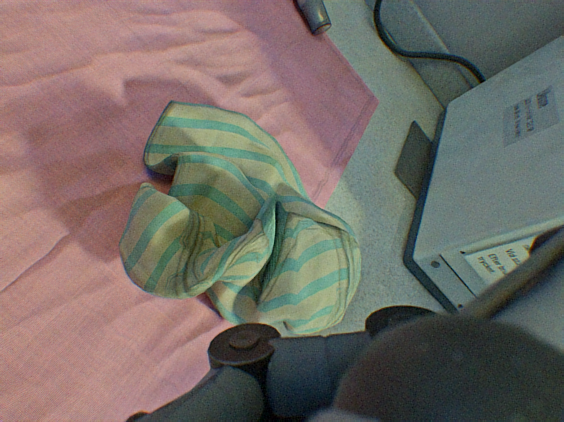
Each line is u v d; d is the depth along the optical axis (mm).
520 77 379
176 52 225
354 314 242
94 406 136
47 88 167
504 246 244
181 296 137
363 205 293
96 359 141
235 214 182
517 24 420
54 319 137
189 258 147
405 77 447
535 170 258
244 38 272
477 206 273
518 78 380
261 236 142
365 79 377
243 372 66
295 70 300
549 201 228
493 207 260
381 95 387
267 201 160
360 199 294
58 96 169
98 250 155
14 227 140
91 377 138
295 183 229
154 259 141
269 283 160
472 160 326
